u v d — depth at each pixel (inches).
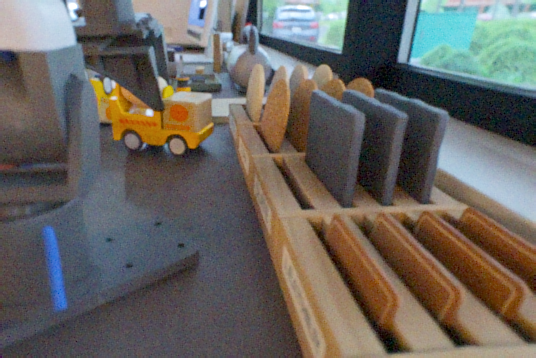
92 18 16.43
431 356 5.90
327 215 10.07
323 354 6.69
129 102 19.87
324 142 11.99
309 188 11.69
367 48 27.17
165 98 18.66
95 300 9.17
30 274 8.16
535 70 278.02
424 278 7.54
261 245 11.92
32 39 7.17
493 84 19.13
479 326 6.58
